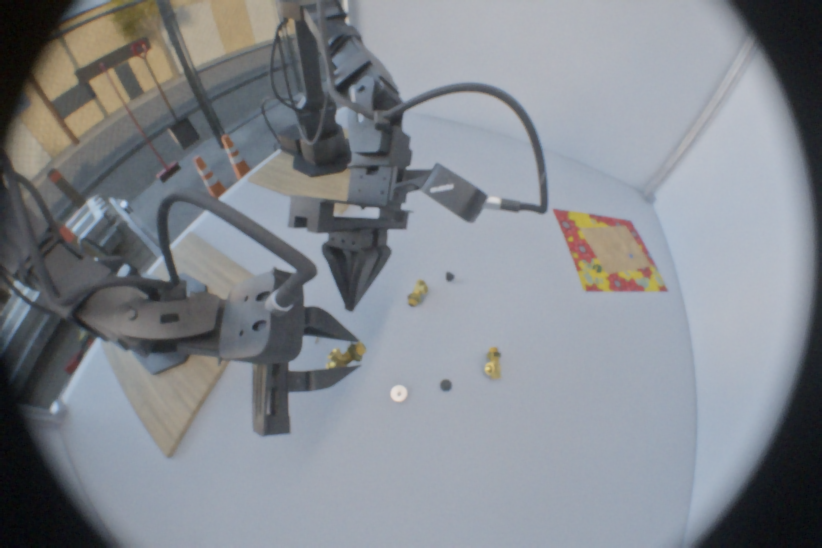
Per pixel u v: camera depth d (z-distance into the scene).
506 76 0.611
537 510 0.205
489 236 0.488
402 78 0.761
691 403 0.250
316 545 0.181
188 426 0.250
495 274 0.433
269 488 0.222
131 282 0.096
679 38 0.269
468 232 0.493
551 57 0.505
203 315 0.140
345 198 0.532
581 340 0.352
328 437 0.274
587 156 0.670
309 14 0.214
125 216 1.044
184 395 0.271
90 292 0.084
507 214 0.528
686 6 0.202
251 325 0.104
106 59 0.819
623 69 0.420
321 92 0.472
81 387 0.233
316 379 0.181
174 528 0.150
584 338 0.354
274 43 0.307
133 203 1.851
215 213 0.076
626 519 0.166
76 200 0.908
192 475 0.209
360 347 0.248
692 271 0.376
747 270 0.220
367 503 0.223
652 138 0.499
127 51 0.941
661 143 0.490
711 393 0.223
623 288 0.409
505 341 0.358
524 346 0.352
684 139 0.430
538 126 0.686
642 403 0.273
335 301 0.398
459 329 0.372
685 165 0.448
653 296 0.396
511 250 0.467
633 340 0.343
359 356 0.245
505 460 0.254
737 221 0.259
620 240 0.489
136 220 1.682
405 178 0.195
